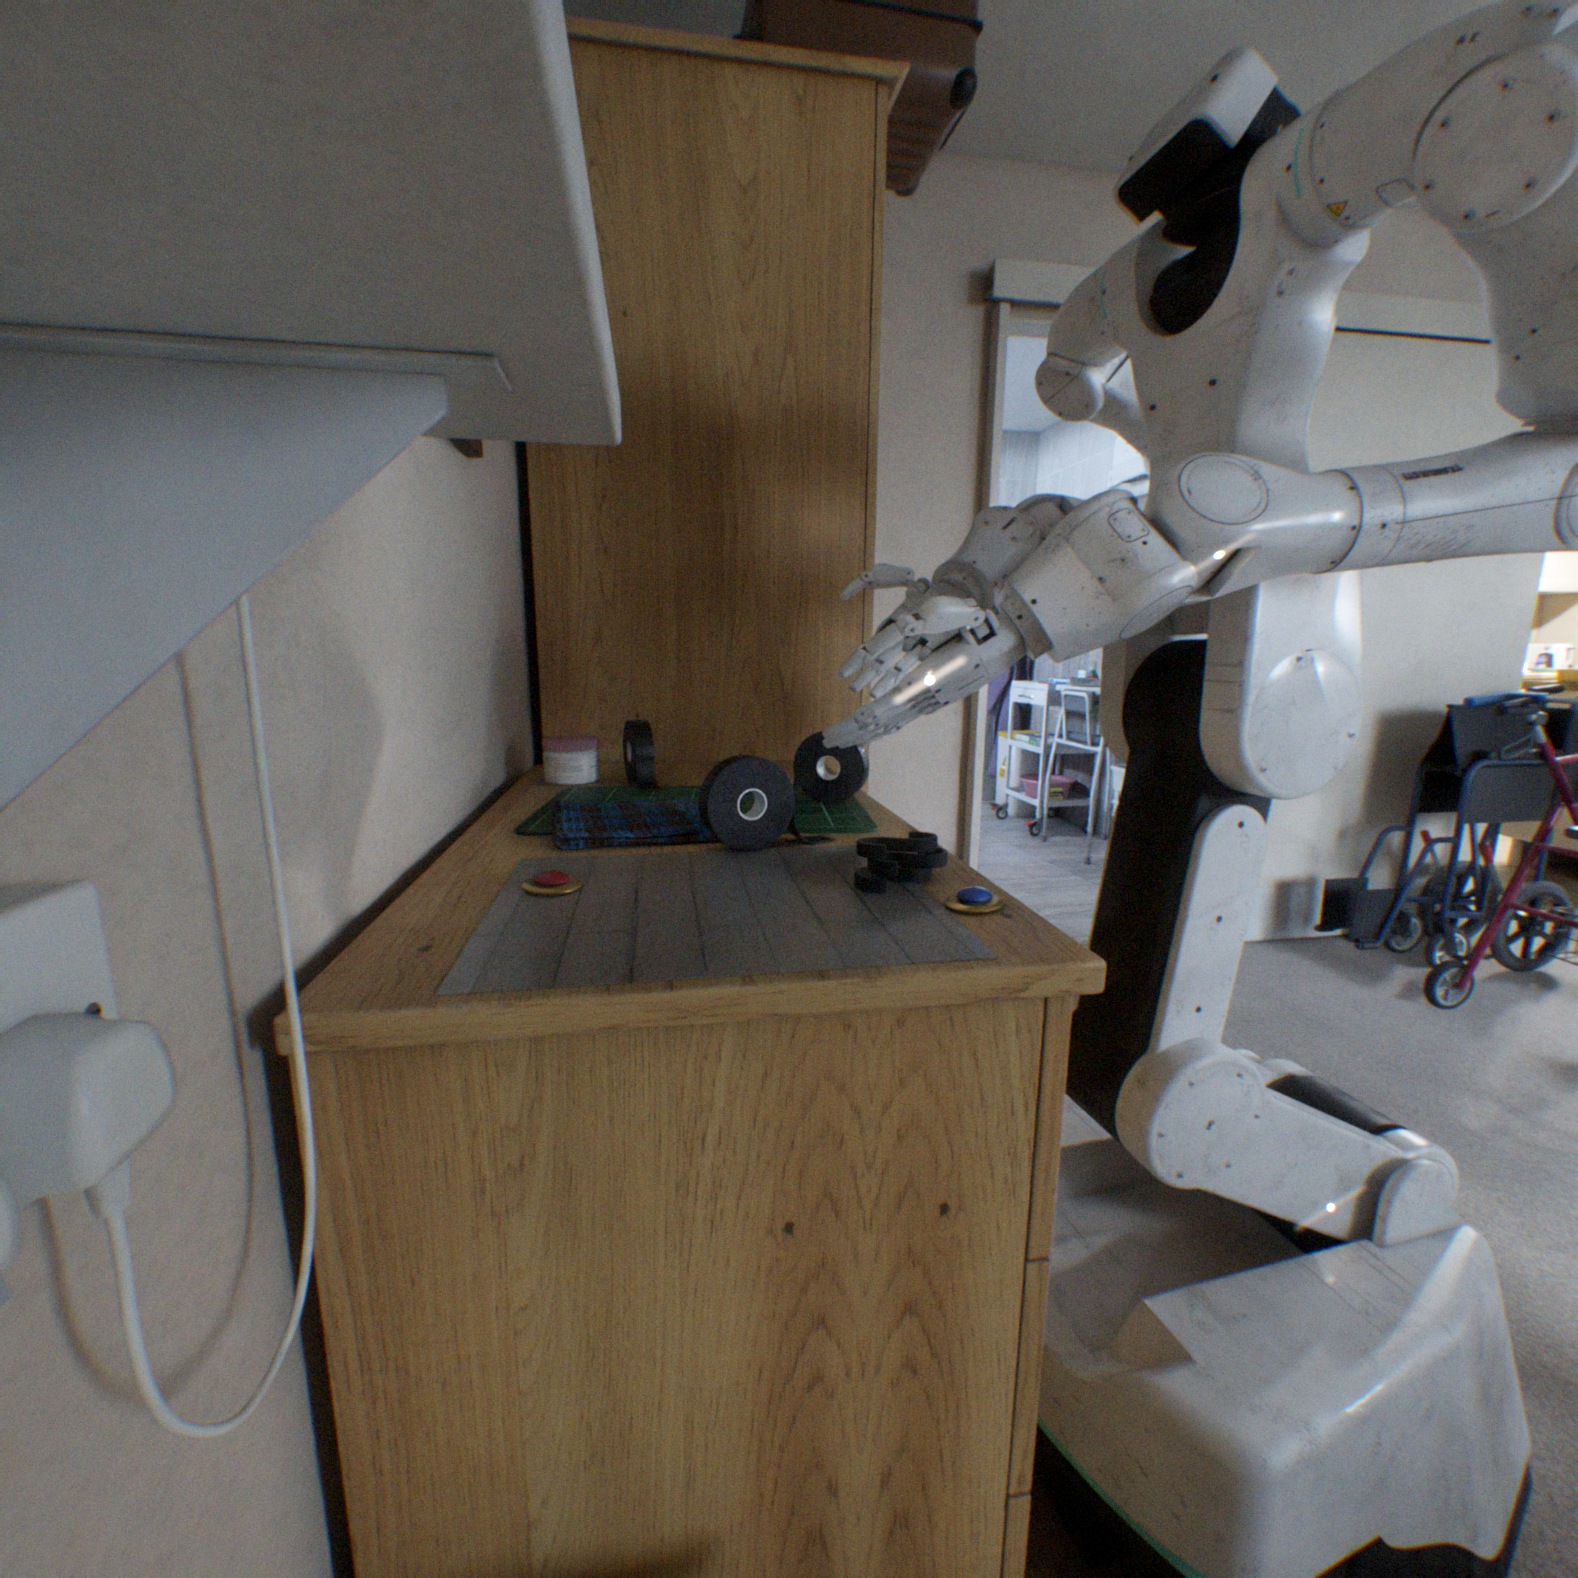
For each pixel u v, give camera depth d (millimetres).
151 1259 303
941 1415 489
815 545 1243
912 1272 464
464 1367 425
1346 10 1586
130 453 204
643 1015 390
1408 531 561
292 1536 407
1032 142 2005
